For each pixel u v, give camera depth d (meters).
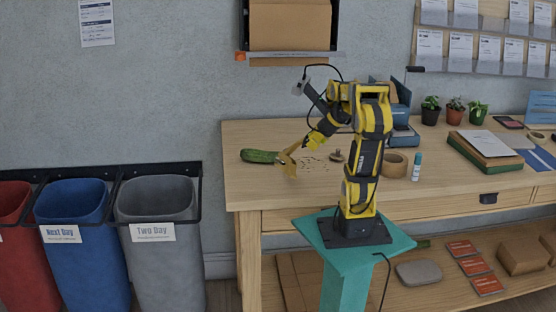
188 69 1.710
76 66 1.620
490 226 2.381
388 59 1.816
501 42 1.839
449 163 1.507
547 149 1.649
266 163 1.474
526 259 1.890
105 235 1.648
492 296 1.812
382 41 1.774
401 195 1.344
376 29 1.746
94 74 1.650
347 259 1.025
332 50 1.594
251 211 1.333
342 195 1.082
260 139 1.643
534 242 2.009
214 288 2.154
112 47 1.613
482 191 1.397
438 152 1.586
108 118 1.748
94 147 1.797
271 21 1.508
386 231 1.112
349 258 1.029
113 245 1.743
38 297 1.687
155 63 1.676
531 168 1.486
